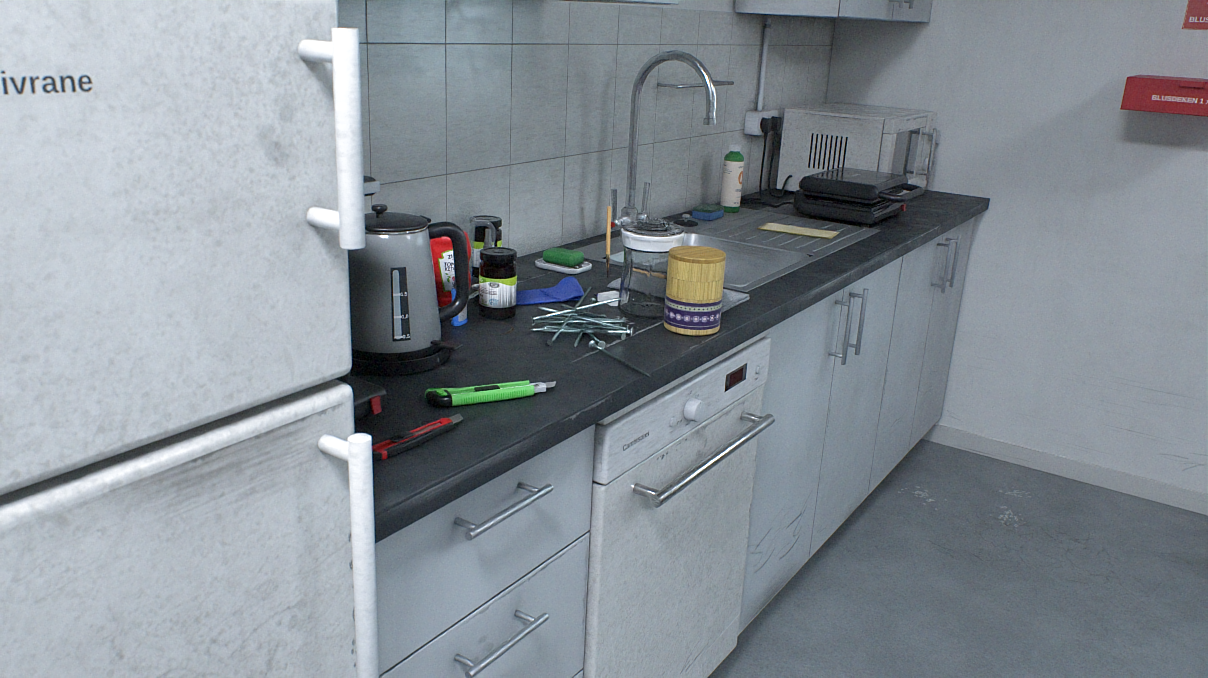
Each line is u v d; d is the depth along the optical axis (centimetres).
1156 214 300.8
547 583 146.3
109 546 78.1
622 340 165.9
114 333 74.6
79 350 72.5
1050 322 325.7
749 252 242.7
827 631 242.6
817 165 307.2
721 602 203.9
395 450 119.3
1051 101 309.7
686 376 167.3
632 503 160.2
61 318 70.9
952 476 330.4
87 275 71.8
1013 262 327.8
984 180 326.7
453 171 194.8
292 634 97.2
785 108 322.1
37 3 65.0
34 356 69.9
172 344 79.0
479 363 151.9
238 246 82.2
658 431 161.6
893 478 326.8
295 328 89.2
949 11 320.3
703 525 187.0
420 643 123.3
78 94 68.5
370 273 142.2
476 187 201.6
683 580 184.7
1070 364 325.3
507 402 137.4
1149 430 316.6
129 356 76.0
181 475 82.4
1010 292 330.6
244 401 86.2
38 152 67.1
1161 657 238.9
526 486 133.1
